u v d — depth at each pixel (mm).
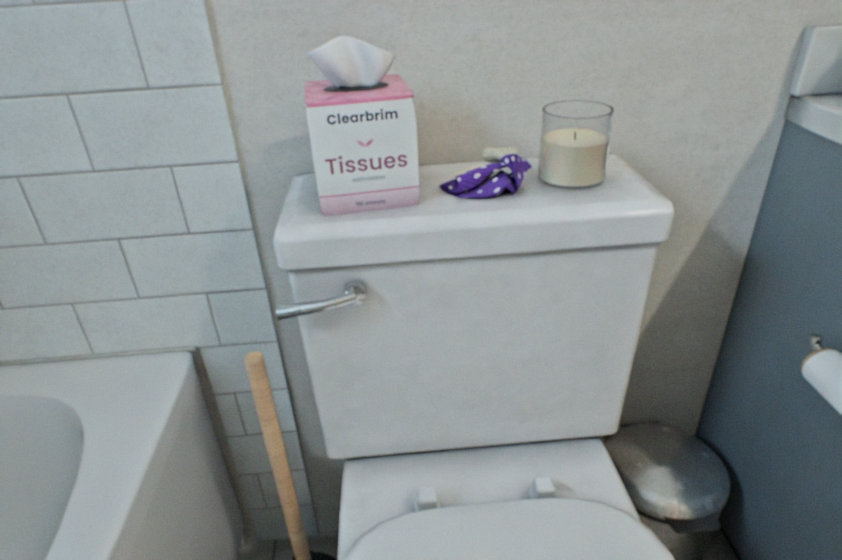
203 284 854
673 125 788
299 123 750
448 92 744
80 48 679
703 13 716
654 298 937
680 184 835
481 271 653
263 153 767
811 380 655
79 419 798
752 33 733
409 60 720
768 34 735
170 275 843
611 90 757
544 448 817
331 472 1093
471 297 671
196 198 785
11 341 882
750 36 734
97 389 837
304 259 619
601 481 764
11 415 852
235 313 885
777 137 808
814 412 780
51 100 706
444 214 626
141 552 701
